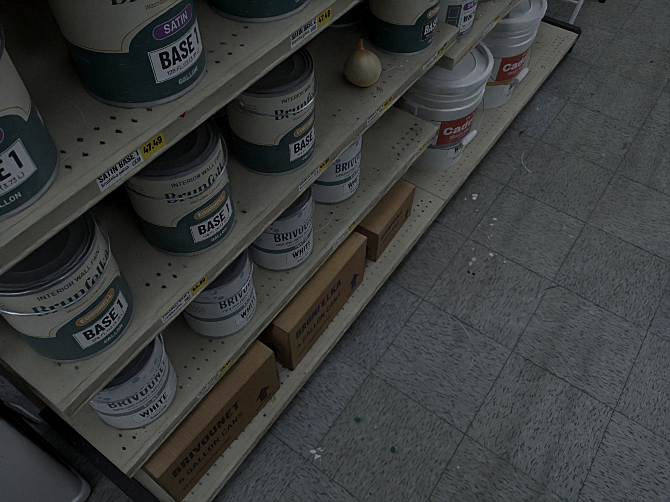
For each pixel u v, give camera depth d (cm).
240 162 110.3
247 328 124.6
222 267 99.3
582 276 183.0
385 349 166.1
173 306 92.2
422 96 169.7
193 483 129.2
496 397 157.6
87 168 65.0
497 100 212.6
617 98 238.8
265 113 96.7
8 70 54.9
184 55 69.9
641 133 225.6
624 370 163.2
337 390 158.1
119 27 62.8
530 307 175.6
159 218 89.2
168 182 82.6
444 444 149.5
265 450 147.8
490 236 192.5
